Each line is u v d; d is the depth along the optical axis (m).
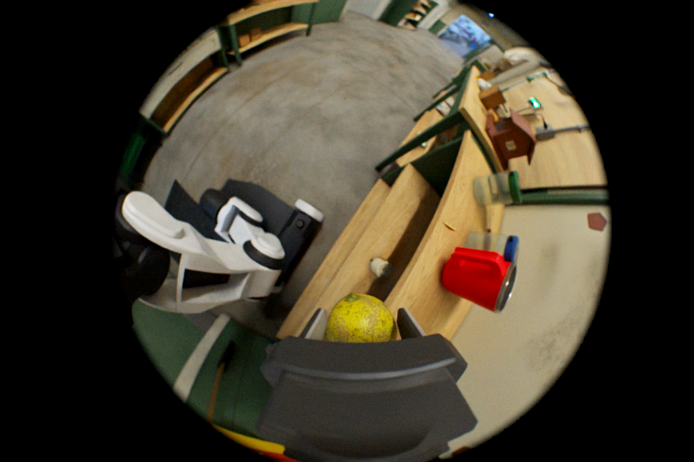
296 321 0.810
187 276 0.129
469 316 0.356
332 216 0.993
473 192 0.328
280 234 0.714
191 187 0.585
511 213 0.399
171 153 0.414
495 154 0.382
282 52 0.654
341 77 0.930
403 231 0.661
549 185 0.232
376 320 0.107
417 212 0.686
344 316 0.110
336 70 0.904
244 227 0.475
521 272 0.270
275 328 0.858
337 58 0.884
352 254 0.582
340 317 0.110
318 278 0.859
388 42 1.093
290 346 0.054
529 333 0.135
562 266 0.125
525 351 0.108
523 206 0.350
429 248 0.268
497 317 0.266
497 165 0.403
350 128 1.001
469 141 0.330
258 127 0.756
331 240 0.998
